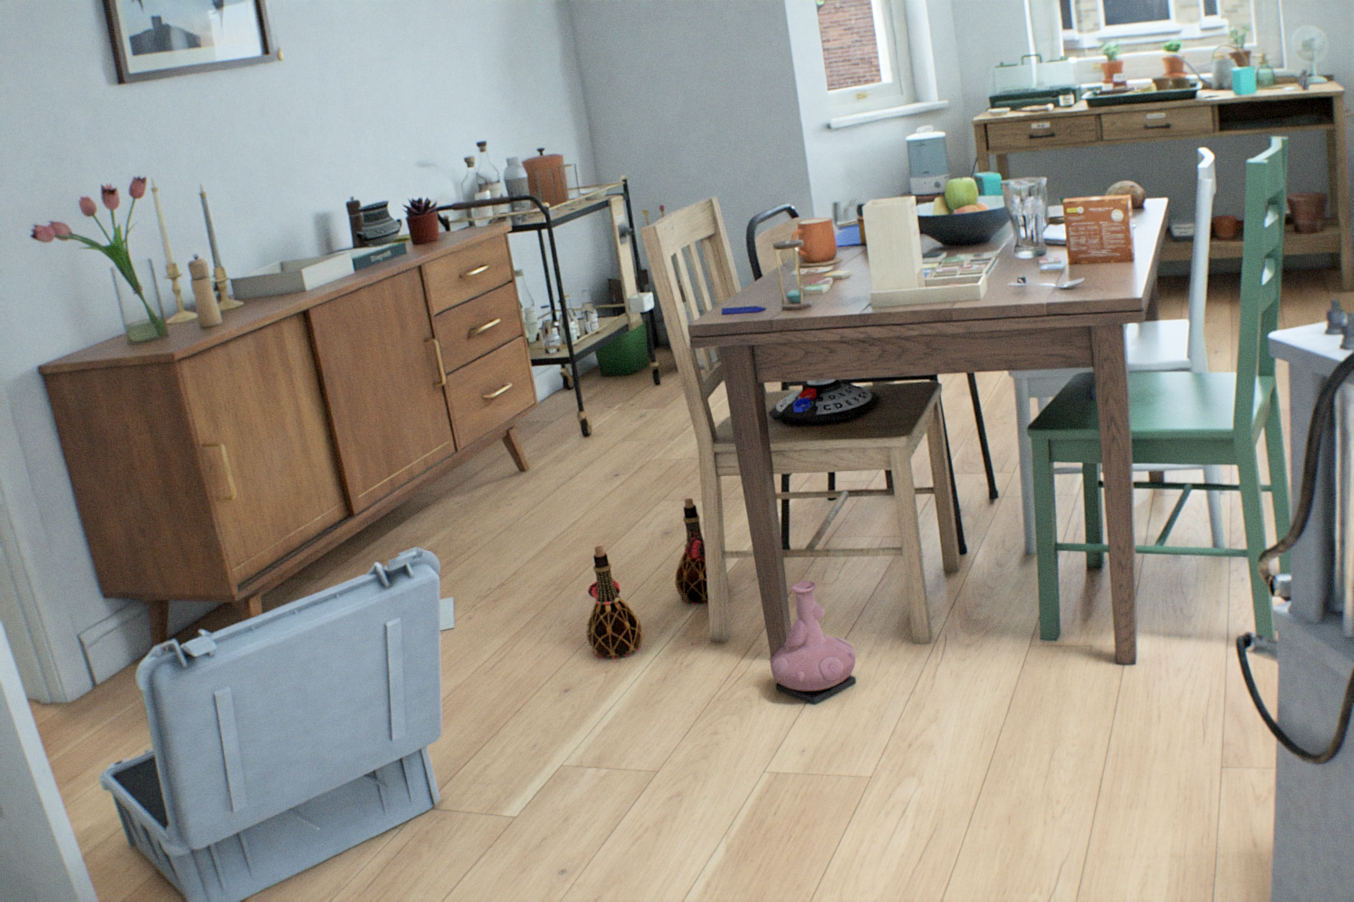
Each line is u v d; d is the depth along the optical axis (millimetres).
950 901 2029
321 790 2278
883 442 2785
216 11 3790
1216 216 5564
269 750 2154
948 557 3240
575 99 5897
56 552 3243
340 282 3691
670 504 4039
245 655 2030
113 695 3250
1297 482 1610
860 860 2174
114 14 3392
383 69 4579
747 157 5804
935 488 3193
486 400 4295
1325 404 1437
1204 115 5314
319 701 2179
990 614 2987
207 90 3771
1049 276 2652
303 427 3504
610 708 2833
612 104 5937
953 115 6162
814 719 2657
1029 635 2857
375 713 2279
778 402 3060
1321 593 1618
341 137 4361
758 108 5717
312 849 2370
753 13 5589
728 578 3423
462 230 4472
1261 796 2140
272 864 2323
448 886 2270
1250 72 5255
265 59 3967
